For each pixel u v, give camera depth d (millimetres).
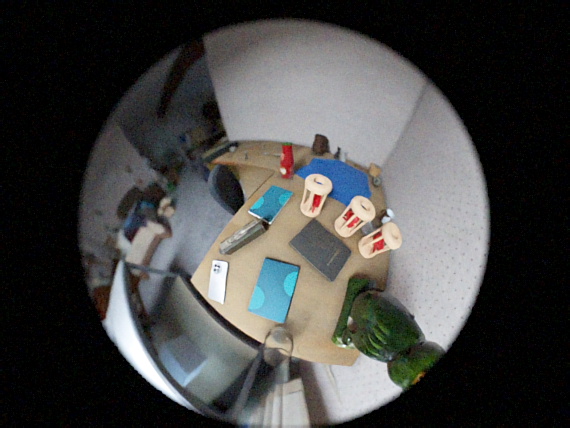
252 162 689
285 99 500
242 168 653
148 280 705
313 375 166
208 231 1203
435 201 117
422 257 146
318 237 363
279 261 346
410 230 242
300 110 559
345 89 255
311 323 234
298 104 513
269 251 364
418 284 121
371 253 303
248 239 358
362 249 332
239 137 1064
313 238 362
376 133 409
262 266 324
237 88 432
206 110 1863
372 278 286
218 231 1201
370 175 622
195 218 1322
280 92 445
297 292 292
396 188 393
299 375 211
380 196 510
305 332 218
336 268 304
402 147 300
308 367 242
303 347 186
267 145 882
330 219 425
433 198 127
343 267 323
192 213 1378
